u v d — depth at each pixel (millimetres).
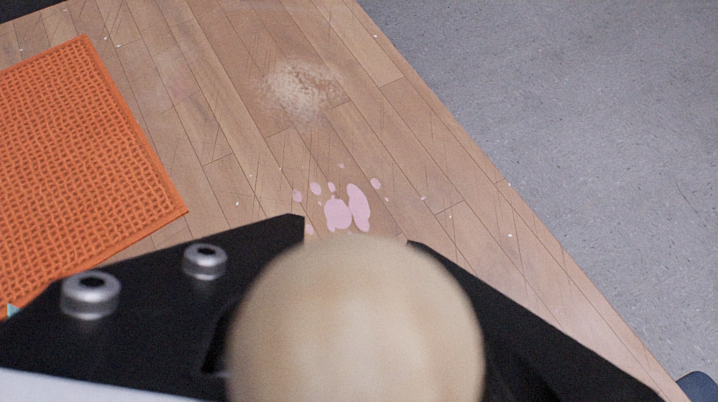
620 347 409
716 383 1245
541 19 1939
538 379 70
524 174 1578
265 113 547
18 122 547
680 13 1937
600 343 411
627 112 1693
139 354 51
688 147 1613
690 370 1263
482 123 1687
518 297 433
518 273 444
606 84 1760
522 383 70
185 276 69
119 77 582
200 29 619
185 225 479
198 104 556
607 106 1709
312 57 588
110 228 476
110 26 628
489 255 454
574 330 417
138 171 509
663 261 1416
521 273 444
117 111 551
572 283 438
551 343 81
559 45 1864
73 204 491
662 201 1515
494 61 1831
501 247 457
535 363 72
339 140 525
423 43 1889
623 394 70
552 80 1776
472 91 1760
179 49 602
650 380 395
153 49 604
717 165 1575
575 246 1448
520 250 455
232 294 68
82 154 522
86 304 53
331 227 472
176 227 478
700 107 1696
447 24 1939
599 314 423
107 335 52
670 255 1424
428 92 555
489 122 1688
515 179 1570
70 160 518
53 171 512
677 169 1571
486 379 65
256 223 97
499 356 74
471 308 85
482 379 66
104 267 65
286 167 509
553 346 80
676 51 1833
